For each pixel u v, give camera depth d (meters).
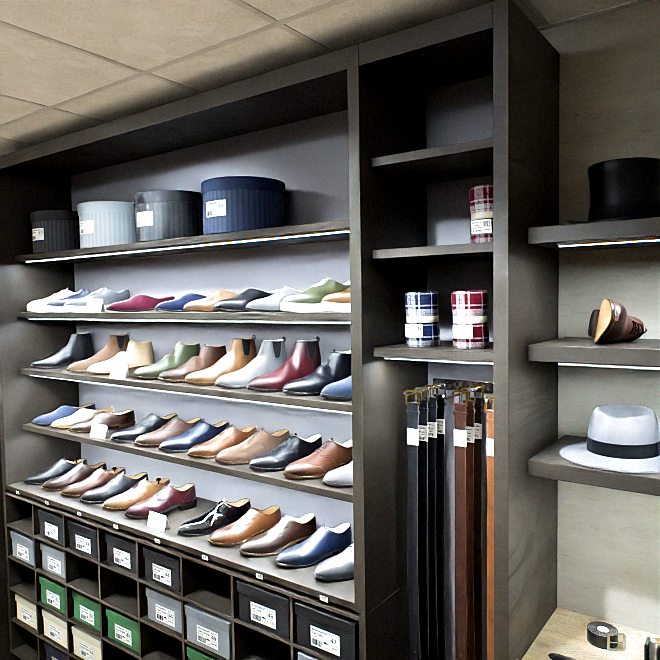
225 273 2.577
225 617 2.098
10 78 2.101
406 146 1.890
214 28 1.741
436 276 2.000
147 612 2.419
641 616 1.703
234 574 2.061
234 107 2.128
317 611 1.852
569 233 1.439
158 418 2.686
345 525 2.135
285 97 2.031
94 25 1.710
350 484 1.941
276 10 1.639
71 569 2.717
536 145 1.600
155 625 2.337
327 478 1.943
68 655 2.720
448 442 2.006
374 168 1.742
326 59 1.728
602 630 1.644
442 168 1.760
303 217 2.314
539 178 1.625
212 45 1.851
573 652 1.603
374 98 1.735
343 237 2.107
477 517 1.898
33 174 3.061
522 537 1.568
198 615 2.180
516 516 1.528
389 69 1.797
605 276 1.712
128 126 2.273
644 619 1.699
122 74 2.080
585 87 1.718
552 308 1.743
